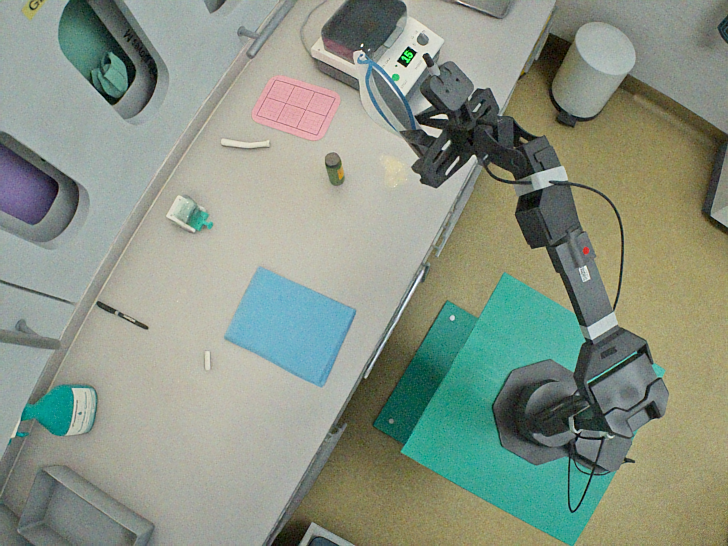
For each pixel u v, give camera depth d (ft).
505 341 3.347
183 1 1.380
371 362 3.500
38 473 2.915
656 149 6.506
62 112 1.185
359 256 3.385
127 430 3.230
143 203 3.444
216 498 3.108
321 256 3.400
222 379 3.269
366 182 3.490
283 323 3.308
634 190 6.400
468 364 3.332
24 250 1.289
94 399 3.224
